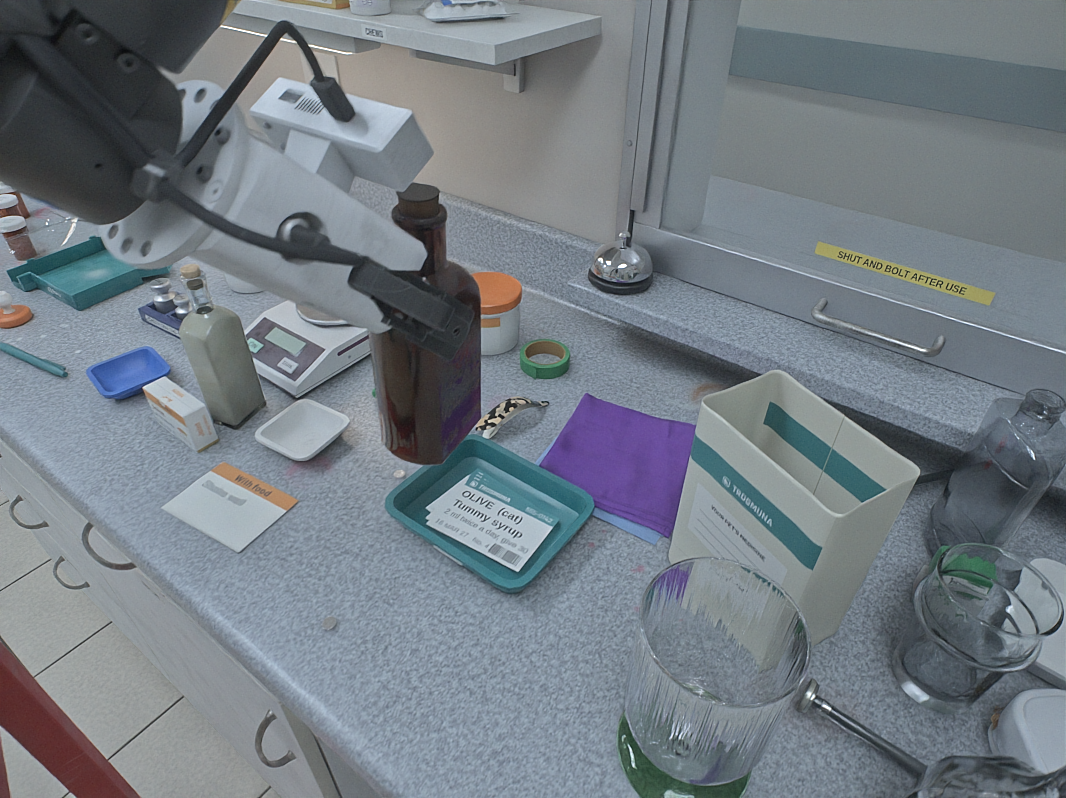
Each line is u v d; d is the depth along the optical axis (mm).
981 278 847
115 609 1269
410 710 513
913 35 1838
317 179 256
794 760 487
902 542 643
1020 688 531
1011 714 473
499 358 870
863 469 492
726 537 530
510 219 965
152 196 215
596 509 668
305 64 1079
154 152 218
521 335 912
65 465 711
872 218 984
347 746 495
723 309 783
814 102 2070
